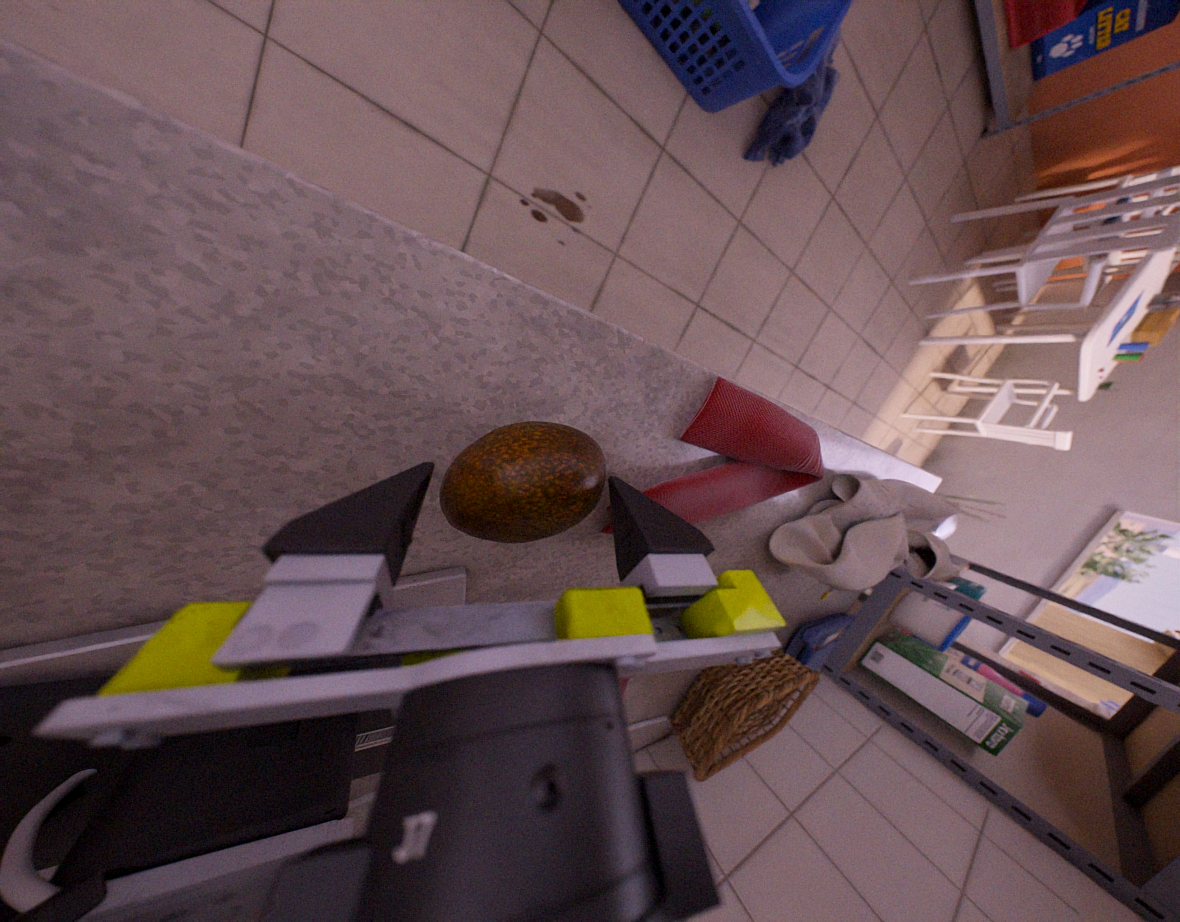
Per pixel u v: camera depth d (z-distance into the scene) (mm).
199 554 145
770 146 1152
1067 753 752
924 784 559
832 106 1215
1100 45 1402
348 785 149
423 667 75
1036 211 2364
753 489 314
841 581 394
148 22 538
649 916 52
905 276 1889
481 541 212
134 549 134
